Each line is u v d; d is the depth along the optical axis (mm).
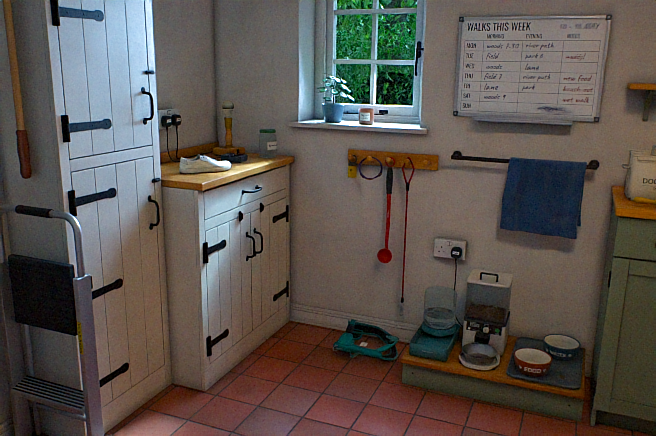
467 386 2555
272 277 3055
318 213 3119
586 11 2452
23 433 2175
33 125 1953
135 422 2354
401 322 3069
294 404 2495
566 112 2552
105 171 2135
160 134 2813
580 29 2464
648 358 2226
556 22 2492
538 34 2528
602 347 2274
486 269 2843
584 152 2569
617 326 2236
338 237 3105
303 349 2977
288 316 3284
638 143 2483
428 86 2761
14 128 1988
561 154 2606
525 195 2617
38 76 1899
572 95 2529
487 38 2609
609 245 2442
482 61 2637
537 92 2579
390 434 2301
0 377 2143
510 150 2684
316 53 3134
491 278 2656
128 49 2176
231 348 2750
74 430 2200
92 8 2000
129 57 2185
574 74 2509
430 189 2863
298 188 3132
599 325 2491
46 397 2050
